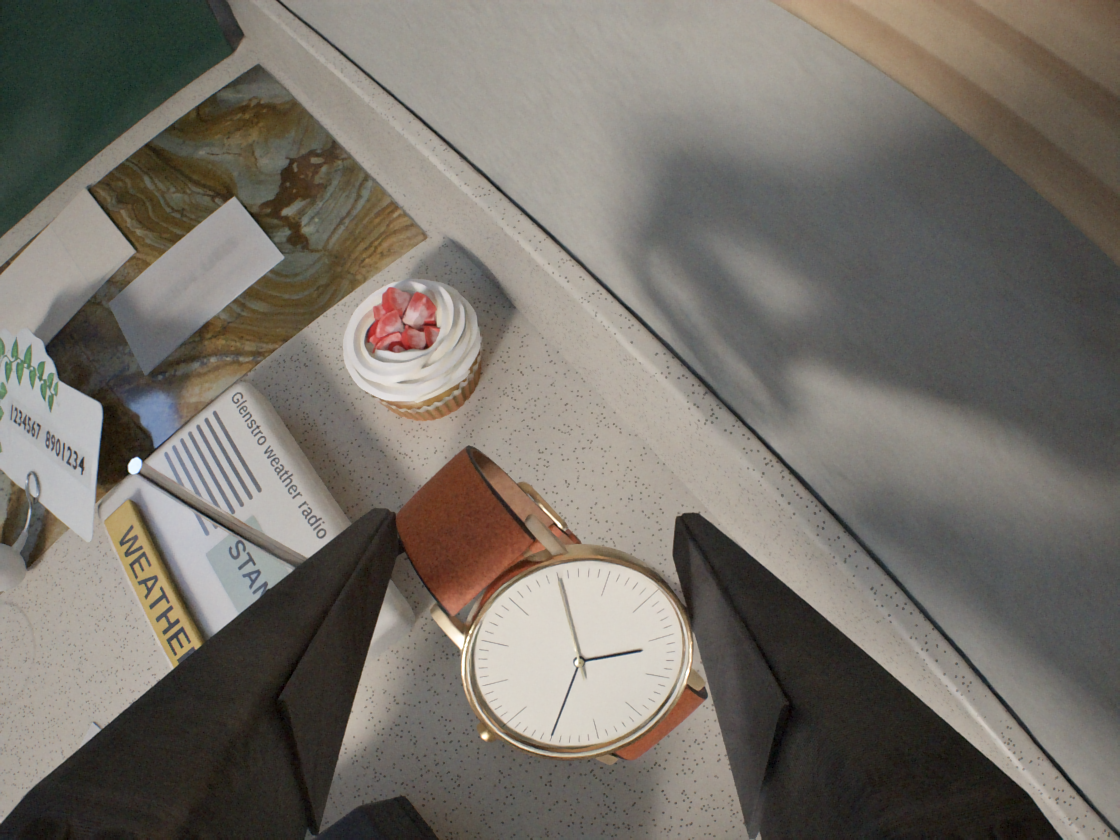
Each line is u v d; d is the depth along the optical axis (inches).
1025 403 5.30
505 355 14.84
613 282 11.37
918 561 8.69
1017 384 5.26
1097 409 4.56
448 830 11.53
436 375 12.97
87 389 15.60
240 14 18.58
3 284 17.39
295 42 15.35
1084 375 4.50
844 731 2.71
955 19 2.86
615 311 11.35
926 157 4.61
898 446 7.50
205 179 17.75
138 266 16.87
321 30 14.96
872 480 8.48
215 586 11.98
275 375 15.20
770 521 10.79
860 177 5.37
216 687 2.86
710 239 8.06
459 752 12.05
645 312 11.11
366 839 9.44
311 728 3.25
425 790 11.83
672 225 8.57
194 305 16.03
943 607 8.81
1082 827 7.71
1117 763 6.84
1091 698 6.66
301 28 15.20
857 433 8.10
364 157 17.37
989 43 2.80
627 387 12.41
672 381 10.82
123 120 18.85
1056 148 2.87
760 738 3.26
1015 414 5.49
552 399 14.38
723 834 11.12
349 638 4.08
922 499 7.72
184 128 18.78
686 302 9.69
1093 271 3.89
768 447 10.56
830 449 8.93
